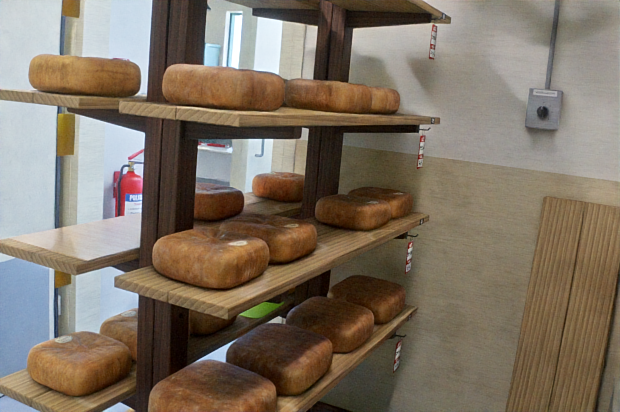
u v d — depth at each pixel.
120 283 1.119
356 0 1.643
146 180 1.287
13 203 2.524
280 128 1.155
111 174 3.219
